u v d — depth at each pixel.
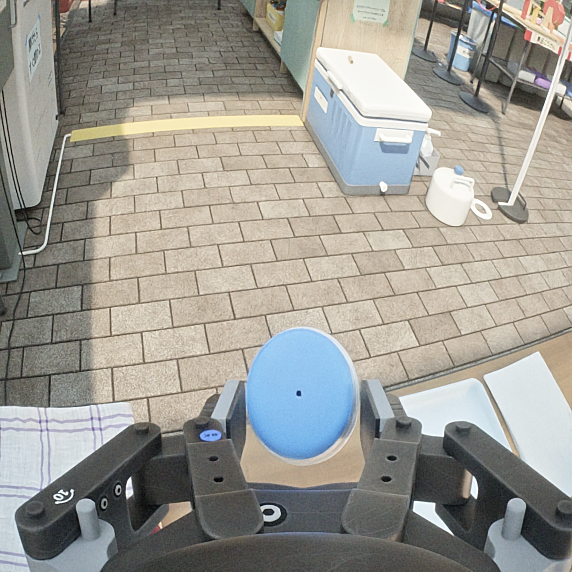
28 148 1.358
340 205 1.839
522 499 0.083
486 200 2.121
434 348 1.430
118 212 1.607
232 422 0.143
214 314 1.379
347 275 1.582
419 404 0.403
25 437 0.289
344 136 1.825
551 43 2.663
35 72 1.366
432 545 0.077
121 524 0.105
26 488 0.269
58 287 1.341
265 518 0.089
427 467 0.120
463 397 0.418
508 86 3.731
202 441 0.122
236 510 0.078
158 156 1.874
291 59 2.391
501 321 1.567
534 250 1.929
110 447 0.115
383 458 0.100
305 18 2.132
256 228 1.662
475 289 1.656
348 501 0.080
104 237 1.513
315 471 0.354
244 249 1.581
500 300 1.648
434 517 0.335
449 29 4.750
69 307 1.298
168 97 2.253
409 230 1.815
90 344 1.230
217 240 1.589
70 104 2.108
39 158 1.501
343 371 0.149
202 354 1.284
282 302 1.454
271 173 1.907
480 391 0.412
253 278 1.501
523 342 1.520
